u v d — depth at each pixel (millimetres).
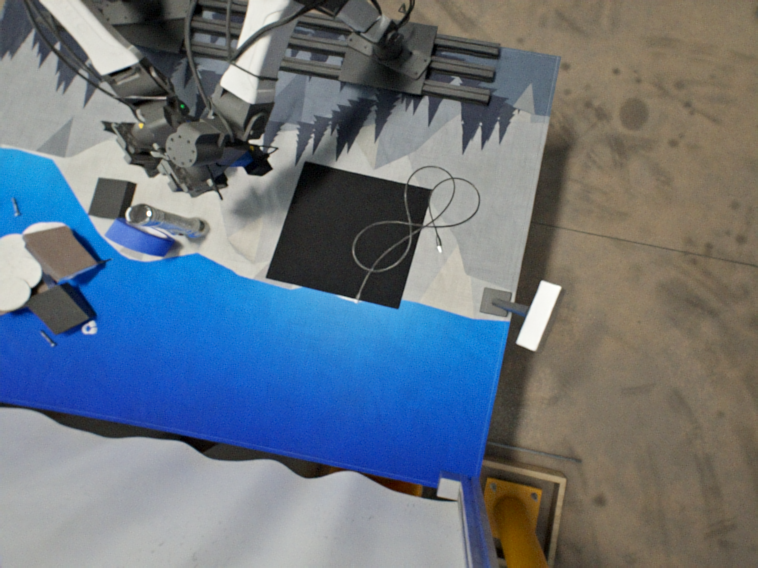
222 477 809
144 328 931
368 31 812
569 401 1629
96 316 937
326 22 1024
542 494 1569
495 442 1606
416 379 904
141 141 832
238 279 947
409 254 951
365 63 997
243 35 613
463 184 979
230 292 942
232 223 970
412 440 883
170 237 946
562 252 1731
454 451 878
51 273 879
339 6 653
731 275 1705
